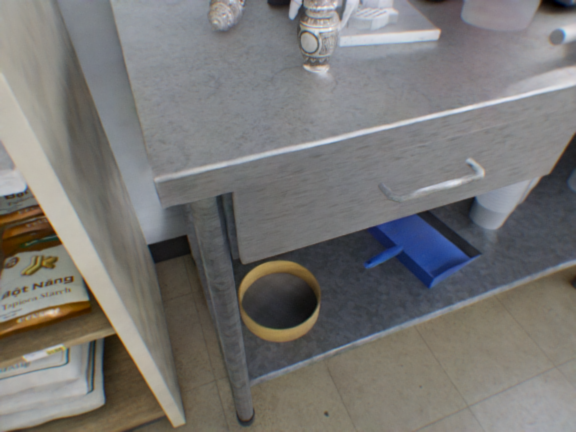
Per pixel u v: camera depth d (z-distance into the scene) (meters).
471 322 1.238
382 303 1.021
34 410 0.881
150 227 1.277
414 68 0.518
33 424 0.892
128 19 0.631
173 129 0.421
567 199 1.288
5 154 0.424
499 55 0.544
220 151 0.395
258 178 0.411
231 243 0.527
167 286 1.328
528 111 0.497
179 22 0.623
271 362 0.914
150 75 0.503
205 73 0.507
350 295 1.037
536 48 0.560
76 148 0.591
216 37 0.584
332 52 0.491
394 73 0.508
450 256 1.121
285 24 0.618
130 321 0.661
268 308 1.007
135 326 0.680
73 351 0.827
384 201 0.555
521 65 0.524
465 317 1.250
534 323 1.236
